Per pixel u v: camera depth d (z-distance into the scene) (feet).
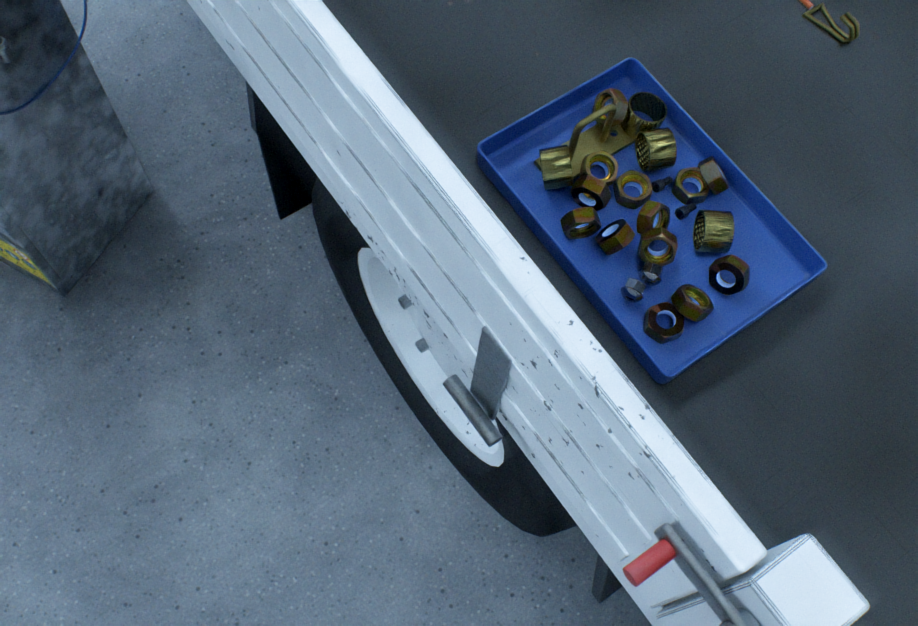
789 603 1.943
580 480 2.601
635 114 3.257
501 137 3.253
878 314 3.140
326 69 2.547
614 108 3.131
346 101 2.516
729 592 2.088
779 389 3.014
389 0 3.572
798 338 3.090
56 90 5.325
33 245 5.836
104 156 6.066
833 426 2.972
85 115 5.678
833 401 3.006
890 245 3.250
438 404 5.699
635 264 3.155
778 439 2.946
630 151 3.336
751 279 3.154
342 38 2.470
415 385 5.832
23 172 5.413
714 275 3.082
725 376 3.022
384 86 2.415
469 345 2.809
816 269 3.130
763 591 1.951
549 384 2.376
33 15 4.873
